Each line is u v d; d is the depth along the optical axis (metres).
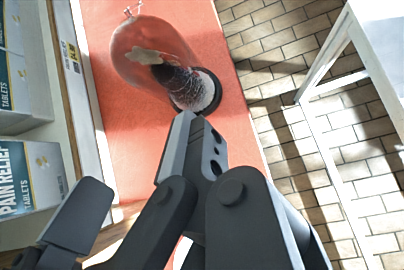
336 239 1.095
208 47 0.420
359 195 1.081
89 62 0.501
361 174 1.086
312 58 1.199
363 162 1.088
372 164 1.075
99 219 0.107
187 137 0.070
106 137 0.474
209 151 0.062
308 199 1.148
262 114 1.256
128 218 0.241
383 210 1.046
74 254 0.092
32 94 0.199
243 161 0.382
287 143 1.202
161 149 0.432
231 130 0.393
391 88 0.377
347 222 1.087
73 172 0.202
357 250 1.064
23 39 0.206
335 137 1.134
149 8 0.468
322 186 1.134
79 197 0.104
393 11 0.381
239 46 1.329
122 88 0.472
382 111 1.081
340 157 1.120
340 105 1.139
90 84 0.480
